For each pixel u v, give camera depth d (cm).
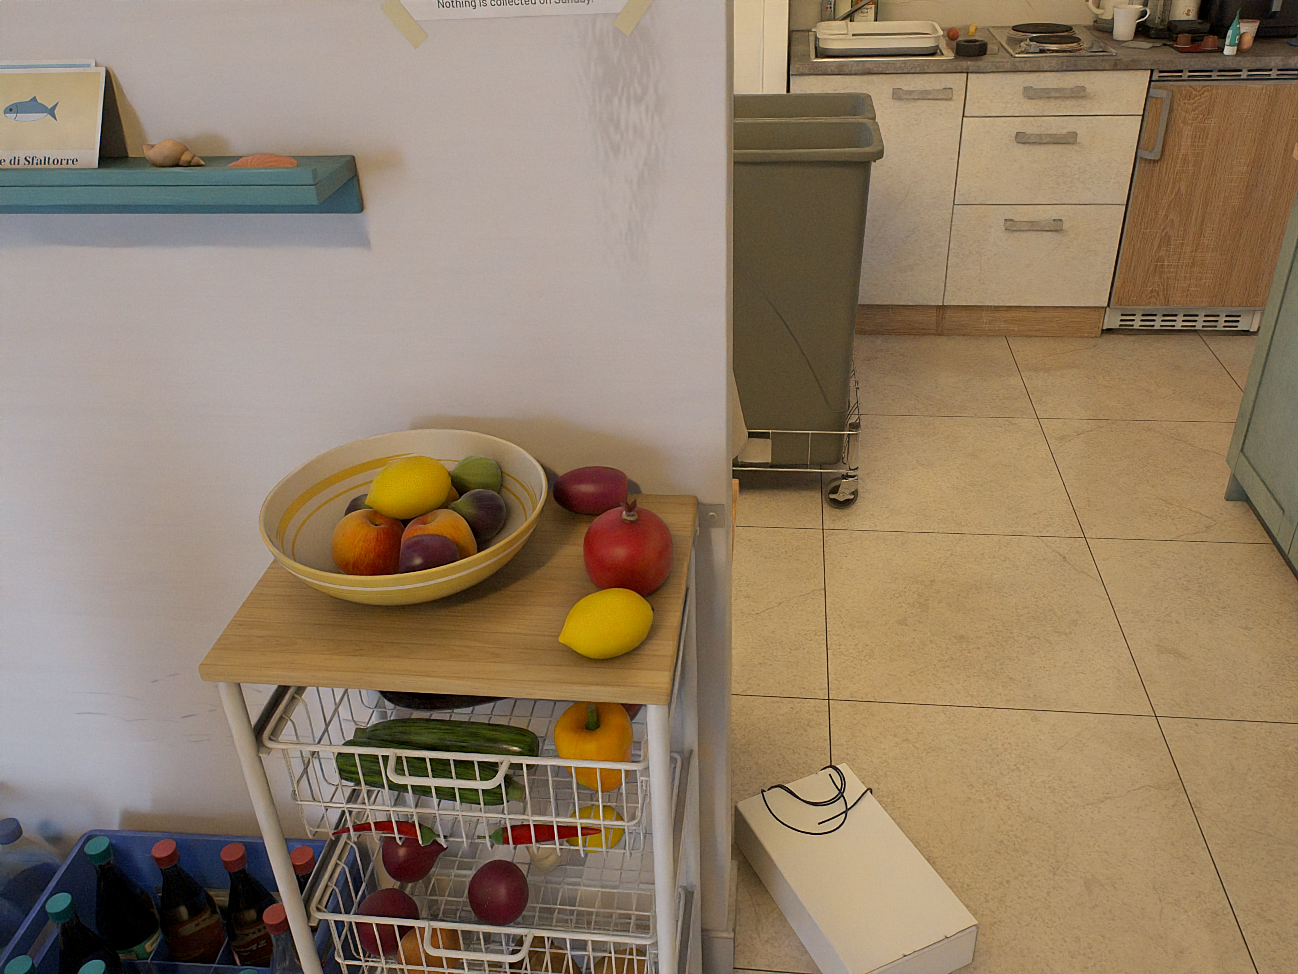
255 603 106.4
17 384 126.4
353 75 104.2
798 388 258.3
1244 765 196.3
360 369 120.2
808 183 232.6
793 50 339.5
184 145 105.5
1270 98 312.1
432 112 105.1
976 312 355.6
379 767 115.6
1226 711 208.0
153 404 125.6
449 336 116.9
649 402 118.1
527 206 108.7
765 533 265.4
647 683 94.4
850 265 241.5
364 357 119.4
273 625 103.3
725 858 152.5
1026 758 199.7
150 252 116.0
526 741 118.1
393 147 107.3
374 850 160.2
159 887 170.5
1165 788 192.4
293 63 104.3
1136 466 285.7
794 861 170.9
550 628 101.4
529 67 102.0
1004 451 294.8
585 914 154.7
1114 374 331.9
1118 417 308.7
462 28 100.9
